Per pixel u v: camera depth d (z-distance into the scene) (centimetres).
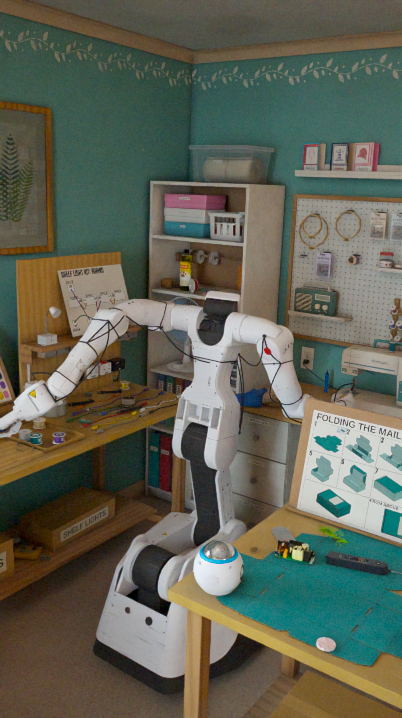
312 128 330.3
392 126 308.0
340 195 328.3
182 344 369.2
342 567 174.0
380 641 146.0
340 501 195.8
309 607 156.9
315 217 335.2
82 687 241.7
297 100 332.1
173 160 363.8
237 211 360.8
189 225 347.5
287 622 151.2
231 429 249.2
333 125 323.9
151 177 351.8
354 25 288.0
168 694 239.9
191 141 371.9
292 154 338.8
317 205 333.4
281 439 308.4
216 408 245.5
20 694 237.4
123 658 242.1
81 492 320.4
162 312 250.9
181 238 343.9
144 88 336.0
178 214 350.4
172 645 231.8
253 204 321.1
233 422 249.5
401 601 160.5
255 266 332.5
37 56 281.1
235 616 153.2
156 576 235.5
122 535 346.4
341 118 321.0
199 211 342.5
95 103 311.6
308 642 144.8
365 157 311.2
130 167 337.8
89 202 319.4
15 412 218.7
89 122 310.6
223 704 236.2
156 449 380.0
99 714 229.8
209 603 157.6
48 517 295.6
